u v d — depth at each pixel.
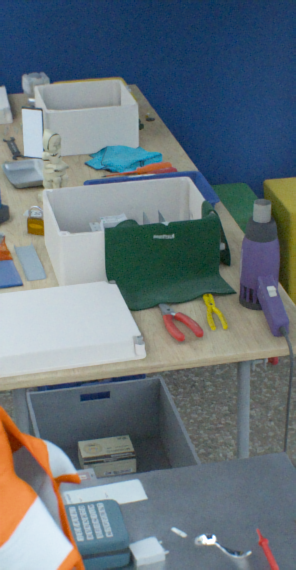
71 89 3.395
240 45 3.928
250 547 1.842
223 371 3.650
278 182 4.055
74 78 3.877
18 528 0.899
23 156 3.188
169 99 3.987
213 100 4.006
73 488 1.994
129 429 3.272
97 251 2.431
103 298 2.335
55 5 3.720
